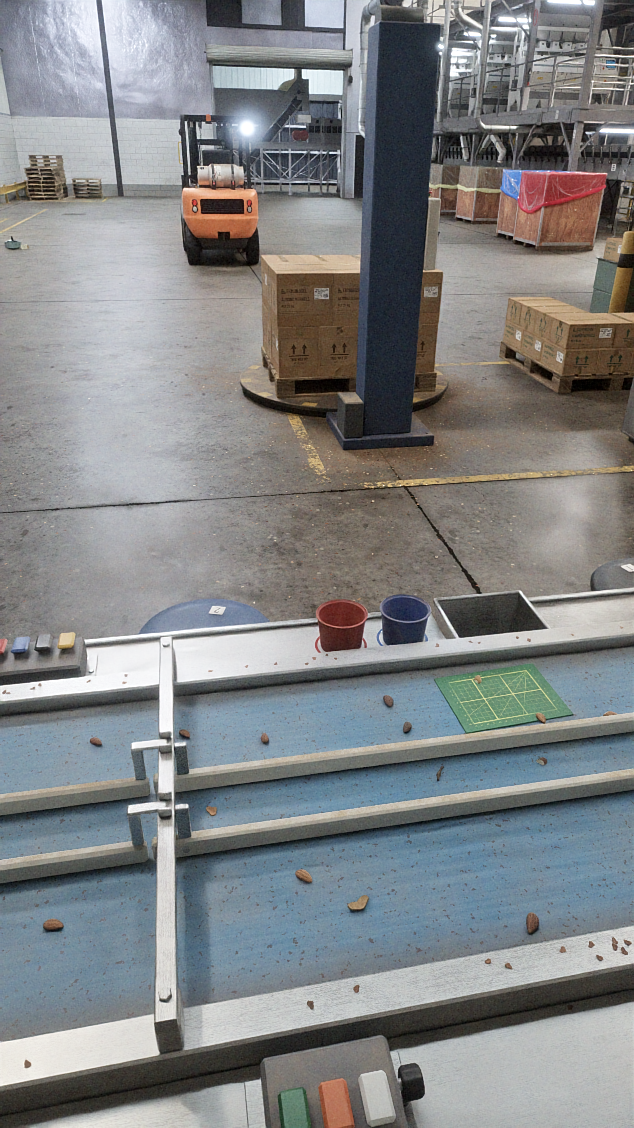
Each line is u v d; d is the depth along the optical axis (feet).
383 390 14.702
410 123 12.433
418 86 12.184
